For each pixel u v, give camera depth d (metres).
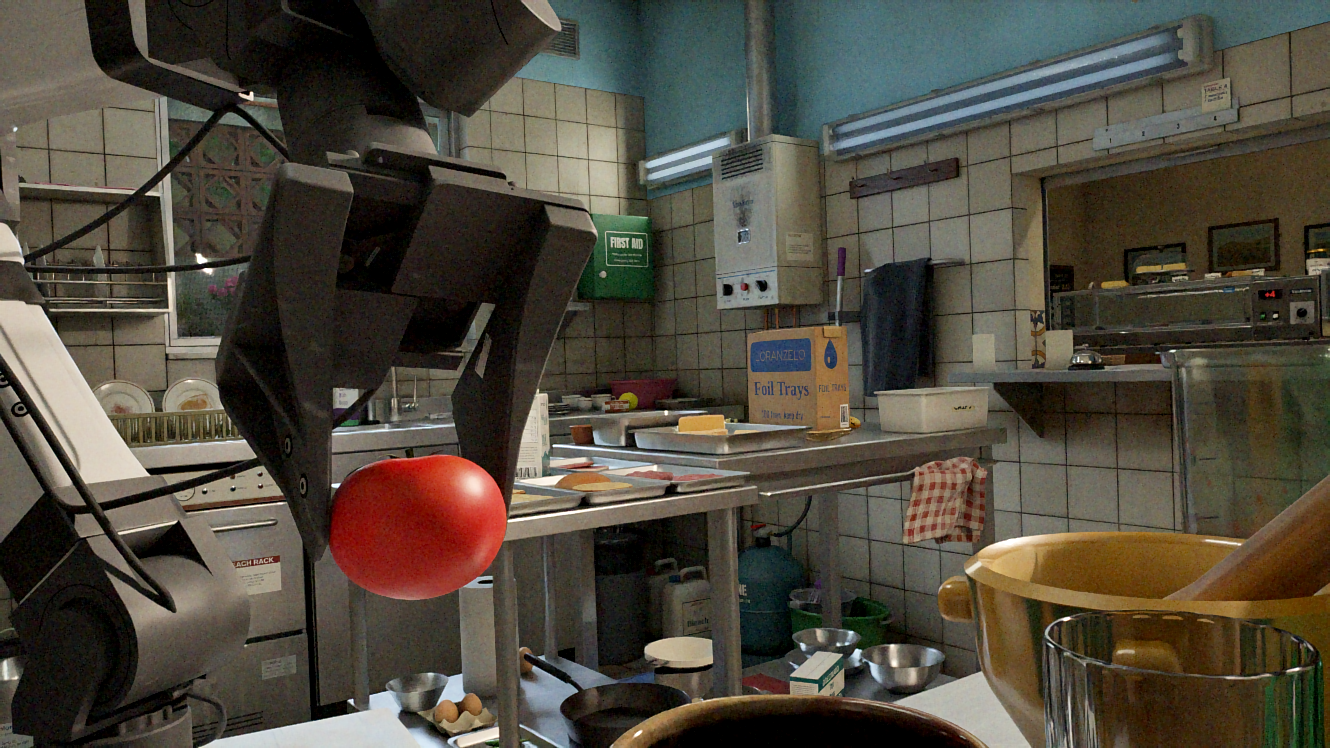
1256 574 0.346
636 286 4.190
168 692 0.472
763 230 3.476
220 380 0.353
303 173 0.301
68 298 2.913
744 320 3.914
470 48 0.381
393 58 0.383
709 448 1.926
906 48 3.230
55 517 0.438
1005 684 0.371
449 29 0.377
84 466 0.465
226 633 0.475
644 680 2.315
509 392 0.359
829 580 2.789
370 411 3.567
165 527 0.481
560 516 1.512
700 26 4.059
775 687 2.471
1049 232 8.300
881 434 2.279
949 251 3.127
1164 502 2.616
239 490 2.810
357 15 0.423
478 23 0.376
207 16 0.397
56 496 0.440
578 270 0.362
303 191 0.300
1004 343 2.982
